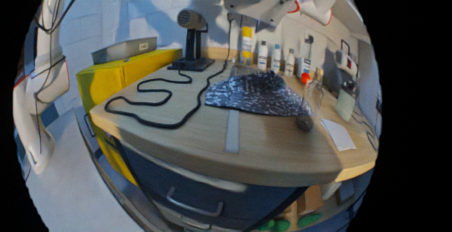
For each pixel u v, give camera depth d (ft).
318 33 1.182
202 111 0.680
